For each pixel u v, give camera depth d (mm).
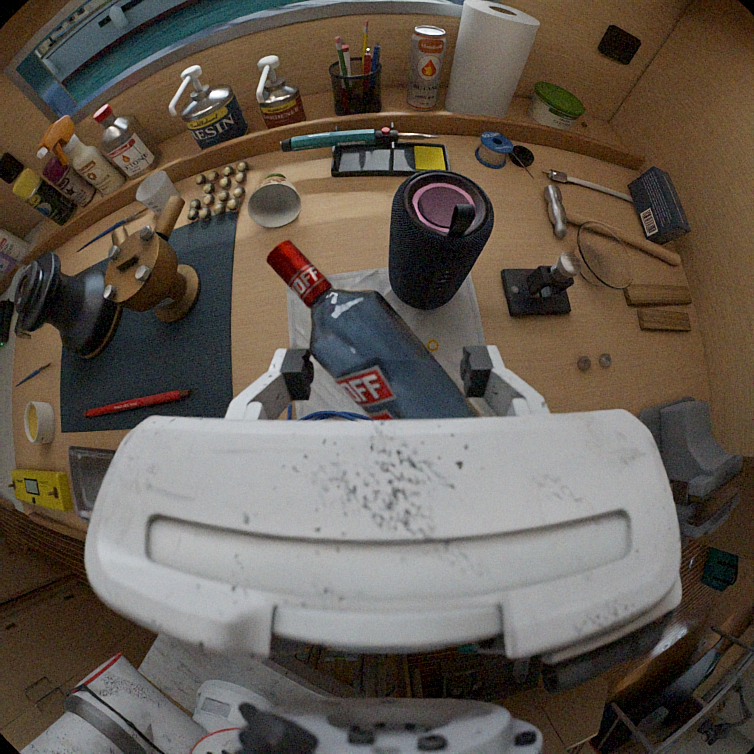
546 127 356
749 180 147
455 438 90
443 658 1120
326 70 360
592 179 395
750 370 253
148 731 97
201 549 68
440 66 301
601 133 414
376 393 124
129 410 347
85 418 345
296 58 318
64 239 373
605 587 54
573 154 401
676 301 360
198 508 75
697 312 371
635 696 982
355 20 252
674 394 356
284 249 124
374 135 330
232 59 280
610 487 74
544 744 538
